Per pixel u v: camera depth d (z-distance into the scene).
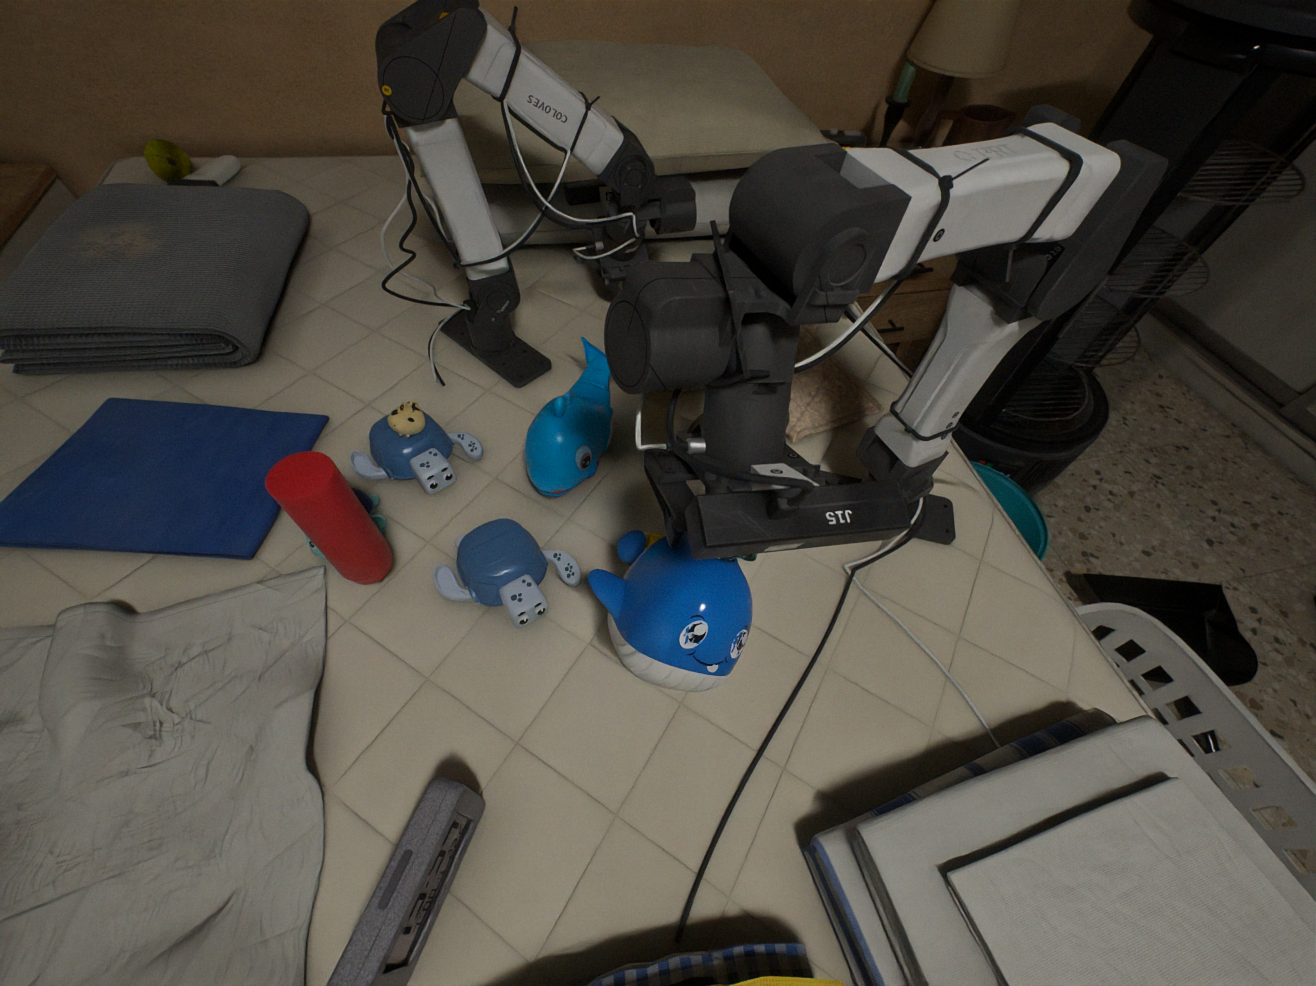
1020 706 0.612
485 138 0.853
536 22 1.175
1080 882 0.412
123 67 1.099
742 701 0.594
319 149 1.260
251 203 0.942
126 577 0.632
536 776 0.539
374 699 0.571
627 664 0.445
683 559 0.443
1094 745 0.488
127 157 1.203
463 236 0.718
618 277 0.871
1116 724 0.506
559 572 0.654
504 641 0.615
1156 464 1.628
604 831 0.517
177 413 0.755
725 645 0.423
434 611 0.630
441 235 0.697
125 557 0.645
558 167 0.897
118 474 0.692
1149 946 0.395
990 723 0.599
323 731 0.551
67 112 1.133
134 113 1.152
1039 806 0.454
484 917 0.476
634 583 0.471
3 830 0.483
